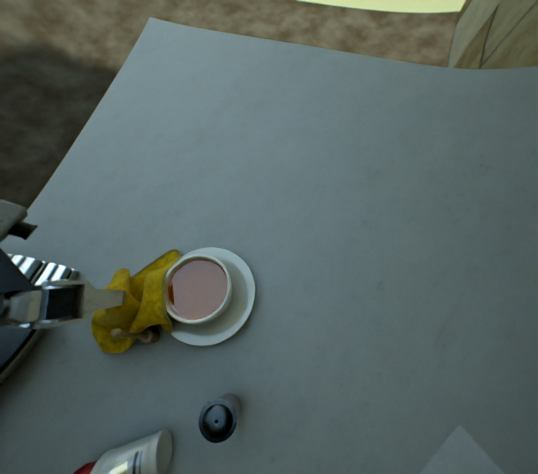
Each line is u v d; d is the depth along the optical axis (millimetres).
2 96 1581
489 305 433
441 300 438
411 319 429
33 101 1579
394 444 374
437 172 518
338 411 389
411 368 405
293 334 426
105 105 596
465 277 449
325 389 399
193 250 477
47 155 1459
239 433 383
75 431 392
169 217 499
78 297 300
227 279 385
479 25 1383
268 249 474
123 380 409
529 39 991
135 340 408
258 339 425
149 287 382
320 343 420
